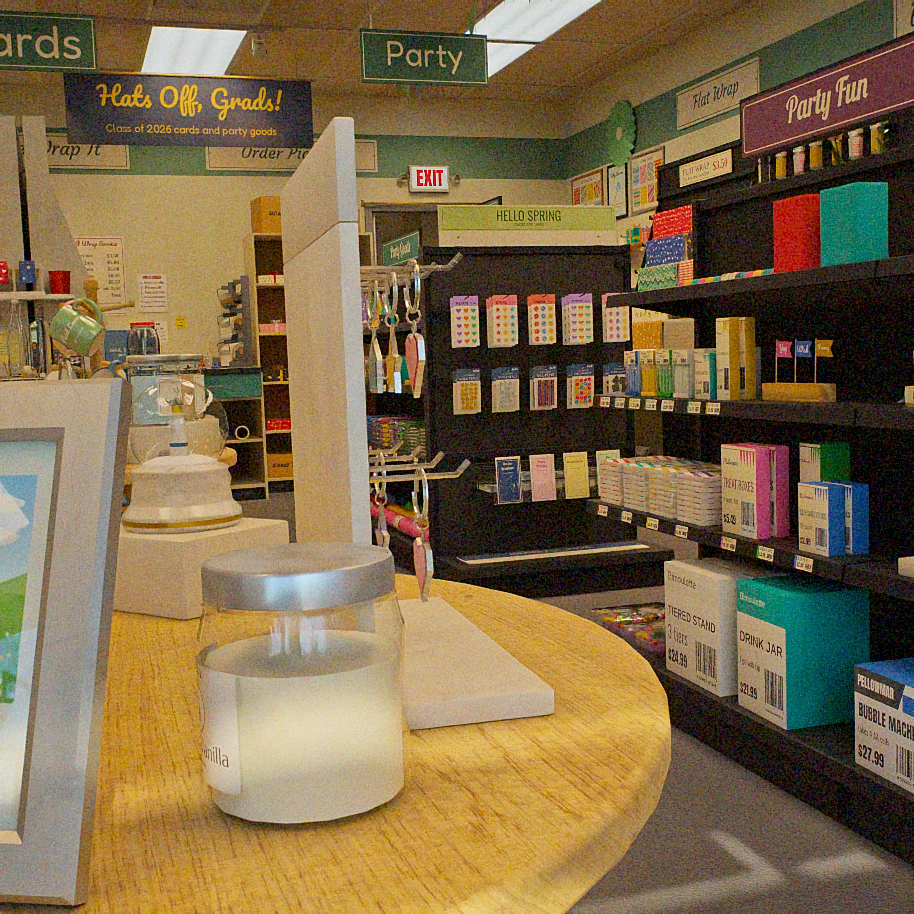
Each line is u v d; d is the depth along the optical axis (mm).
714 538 2767
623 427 5013
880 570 2236
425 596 643
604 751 568
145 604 913
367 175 9070
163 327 8682
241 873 447
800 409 2464
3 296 4181
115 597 932
